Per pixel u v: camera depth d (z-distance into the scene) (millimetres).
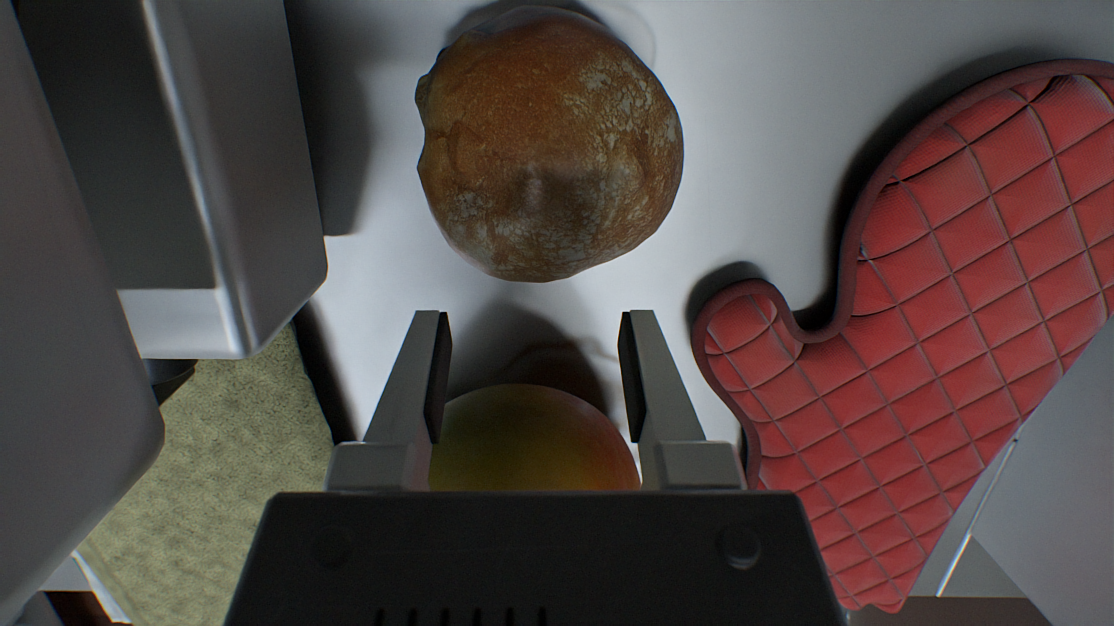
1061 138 201
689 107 222
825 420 258
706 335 248
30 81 93
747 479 290
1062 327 236
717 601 78
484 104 171
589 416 218
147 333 165
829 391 251
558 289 258
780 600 79
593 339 270
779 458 272
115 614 338
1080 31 210
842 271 237
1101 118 198
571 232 183
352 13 206
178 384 216
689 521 87
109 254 153
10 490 89
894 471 272
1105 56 213
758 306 236
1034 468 288
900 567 304
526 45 171
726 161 231
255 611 77
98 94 135
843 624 77
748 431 275
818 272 254
